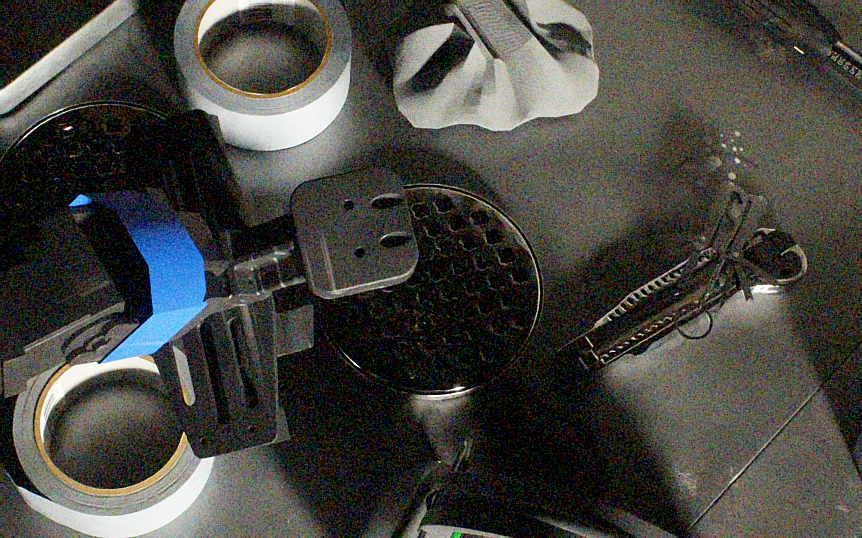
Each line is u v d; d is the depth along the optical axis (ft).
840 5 3.753
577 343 3.329
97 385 3.284
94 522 3.074
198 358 2.453
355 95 3.583
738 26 3.713
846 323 3.441
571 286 3.435
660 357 3.385
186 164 2.462
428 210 3.478
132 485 3.211
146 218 2.188
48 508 3.095
